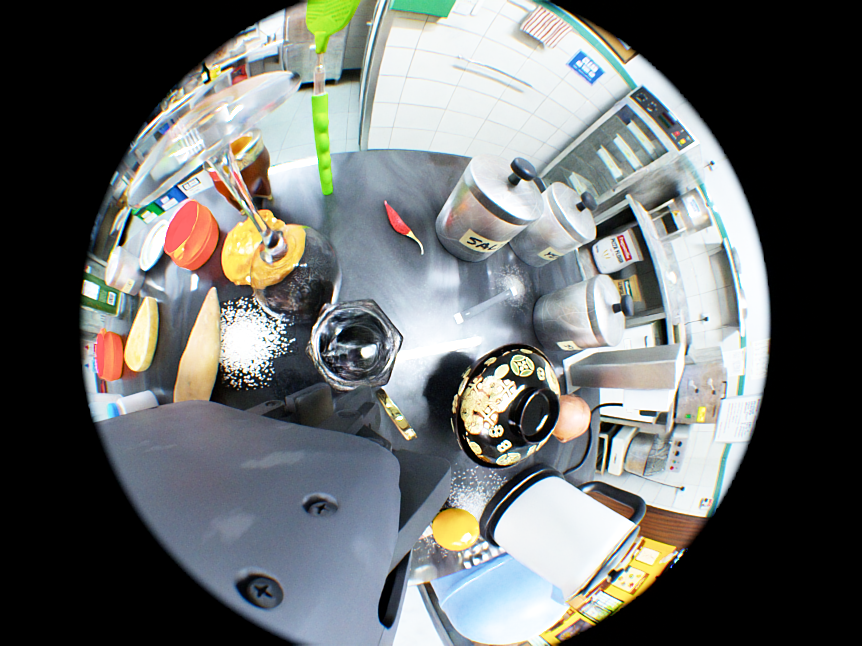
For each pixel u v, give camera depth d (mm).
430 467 55
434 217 289
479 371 187
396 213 266
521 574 268
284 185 234
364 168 272
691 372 552
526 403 154
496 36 281
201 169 502
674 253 813
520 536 169
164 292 154
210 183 647
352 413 83
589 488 225
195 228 139
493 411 163
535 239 269
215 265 193
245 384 192
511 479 261
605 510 130
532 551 138
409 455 62
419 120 960
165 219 151
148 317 120
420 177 295
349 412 86
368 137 1031
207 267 188
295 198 237
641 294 1261
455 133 1106
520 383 169
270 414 73
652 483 672
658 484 607
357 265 250
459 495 240
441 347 264
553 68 409
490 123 1002
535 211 186
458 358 268
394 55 438
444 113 915
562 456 298
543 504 192
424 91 724
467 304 282
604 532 95
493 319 289
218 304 174
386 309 252
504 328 293
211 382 154
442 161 315
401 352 250
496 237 222
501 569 316
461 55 453
